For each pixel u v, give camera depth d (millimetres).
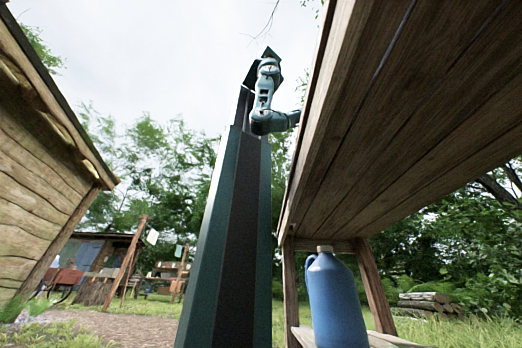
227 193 596
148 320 2628
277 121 642
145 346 1462
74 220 2546
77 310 3029
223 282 456
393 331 848
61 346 1336
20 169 1774
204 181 14703
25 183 1844
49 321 2103
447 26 255
